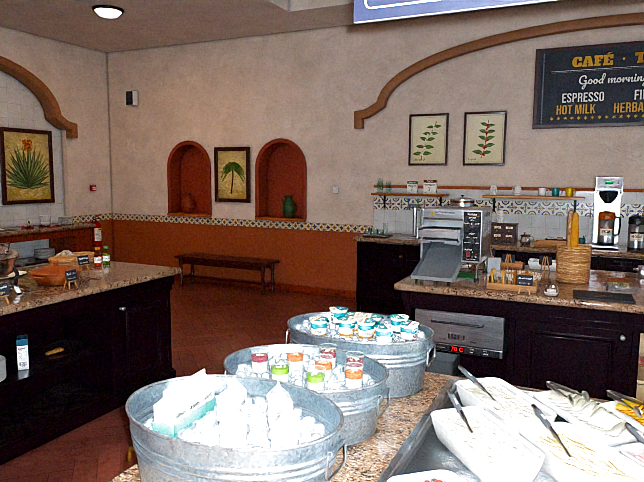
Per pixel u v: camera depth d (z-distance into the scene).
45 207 8.315
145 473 1.278
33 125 8.066
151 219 9.000
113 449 3.424
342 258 7.643
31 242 8.137
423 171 7.053
